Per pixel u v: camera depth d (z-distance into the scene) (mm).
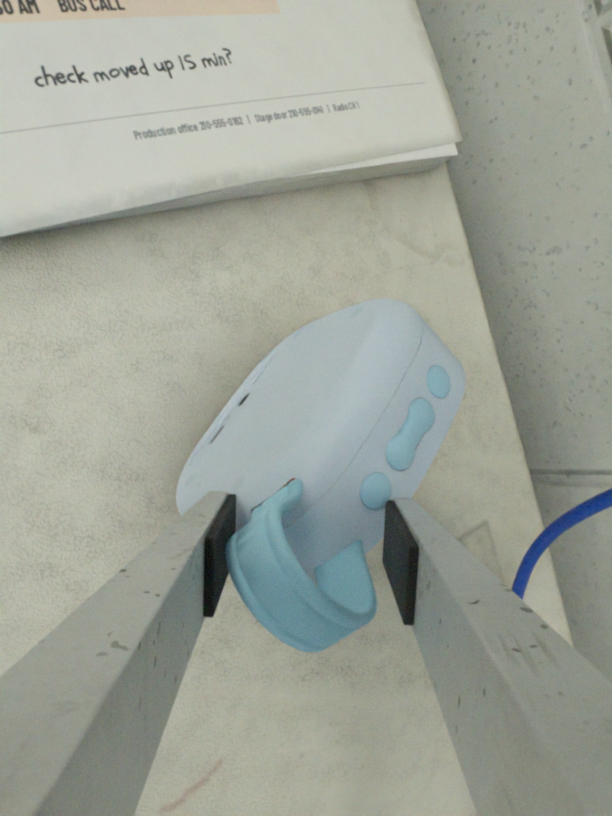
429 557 97
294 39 220
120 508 187
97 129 177
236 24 207
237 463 154
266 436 153
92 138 176
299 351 183
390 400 139
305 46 222
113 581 80
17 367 174
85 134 175
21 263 177
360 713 229
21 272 177
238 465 153
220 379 210
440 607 88
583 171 256
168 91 190
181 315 204
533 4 251
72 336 184
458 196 315
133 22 186
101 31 180
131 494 189
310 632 110
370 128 236
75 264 186
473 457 275
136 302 196
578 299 276
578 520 220
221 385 210
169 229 204
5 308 174
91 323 187
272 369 190
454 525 265
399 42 250
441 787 249
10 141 163
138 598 75
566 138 257
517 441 293
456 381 155
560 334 289
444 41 293
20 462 173
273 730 209
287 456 135
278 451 140
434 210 276
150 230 200
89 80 177
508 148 282
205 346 208
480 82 283
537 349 302
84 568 180
